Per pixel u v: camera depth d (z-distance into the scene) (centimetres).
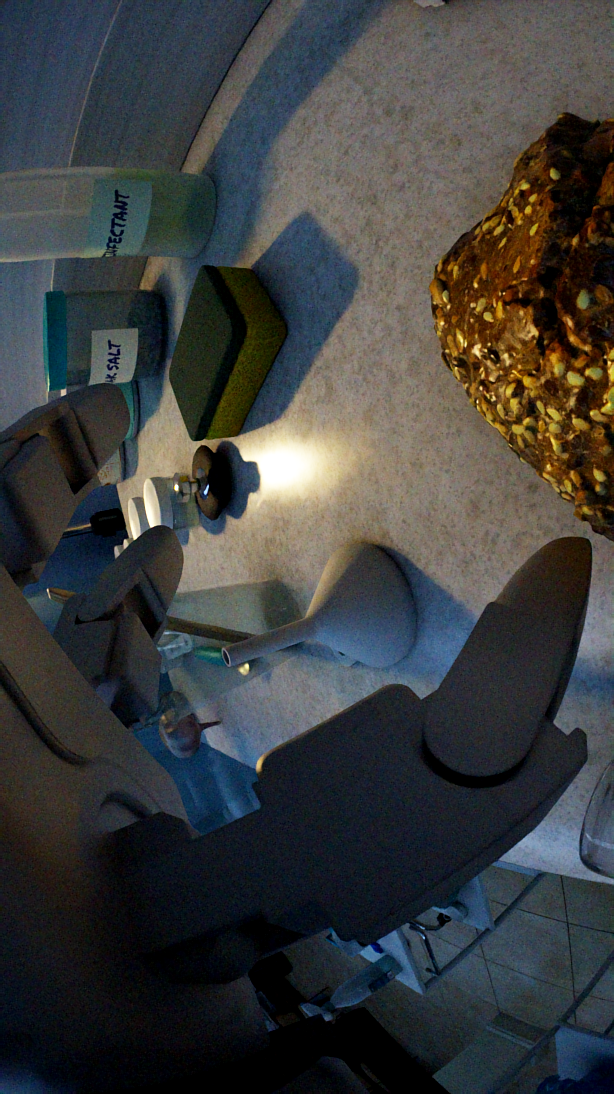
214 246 26.5
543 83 7.7
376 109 13.0
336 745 5.1
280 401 23.8
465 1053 117.2
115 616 12.4
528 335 8.4
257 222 21.8
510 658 5.6
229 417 26.3
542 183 6.9
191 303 23.5
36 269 34.4
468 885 93.1
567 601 6.2
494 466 14.2
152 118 22.5
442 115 11.0
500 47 7.9
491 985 143.7
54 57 14.0
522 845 15.6
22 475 7.6
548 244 7.1
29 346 45.0
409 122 12.2
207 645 44.2
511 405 9.7
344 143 15.1
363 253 16.3
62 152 23.0
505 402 9.9
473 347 10.4
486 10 7.2
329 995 401.0
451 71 9.8
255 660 34.5
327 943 324.3
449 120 10.9
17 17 8.8
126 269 38.8
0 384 48.8
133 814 5.7
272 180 19.8
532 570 7.1
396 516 18.6
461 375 12.0
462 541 16.0
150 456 47.6
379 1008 273.8
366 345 17.6
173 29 15.0
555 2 5.3
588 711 12.6
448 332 11.5
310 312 20.1
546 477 9.8
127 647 11.2
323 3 12.0
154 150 25.8
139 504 43.1
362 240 16.2
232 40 17.4
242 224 23.1
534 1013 119.3
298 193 18.4
